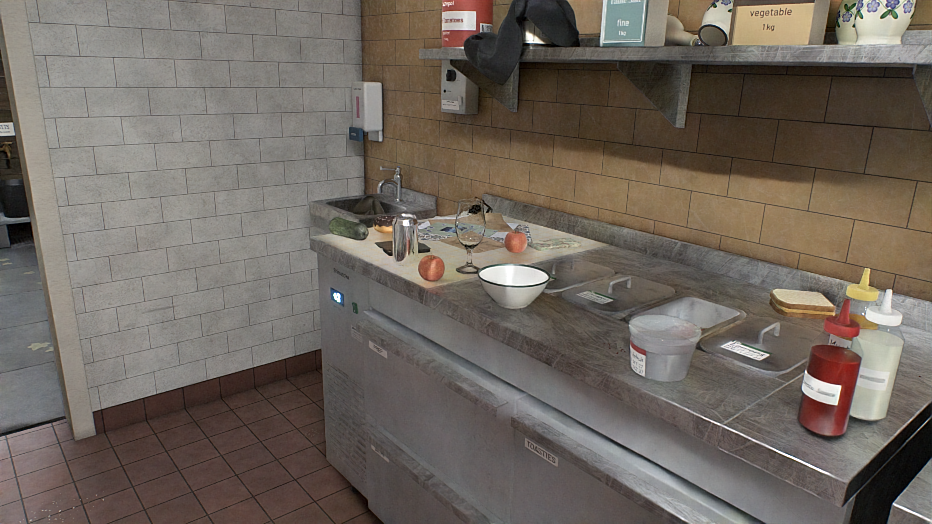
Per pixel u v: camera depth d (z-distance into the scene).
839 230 1.418
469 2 1.841
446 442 1.512
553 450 1.177
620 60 1.433
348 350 1.875
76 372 2.359
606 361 1.132
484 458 1.405
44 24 2.049
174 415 2.607
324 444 2.437
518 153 2.153
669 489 1.029
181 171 2.428
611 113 1.836
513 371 1.313
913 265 1.320
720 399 1.010
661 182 1.747
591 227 1.943
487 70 1.716
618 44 1.444
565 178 2.011
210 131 2.461
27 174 2.143
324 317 1.963
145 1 2.216
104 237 2.310
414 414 1.604
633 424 1.092
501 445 1.350
